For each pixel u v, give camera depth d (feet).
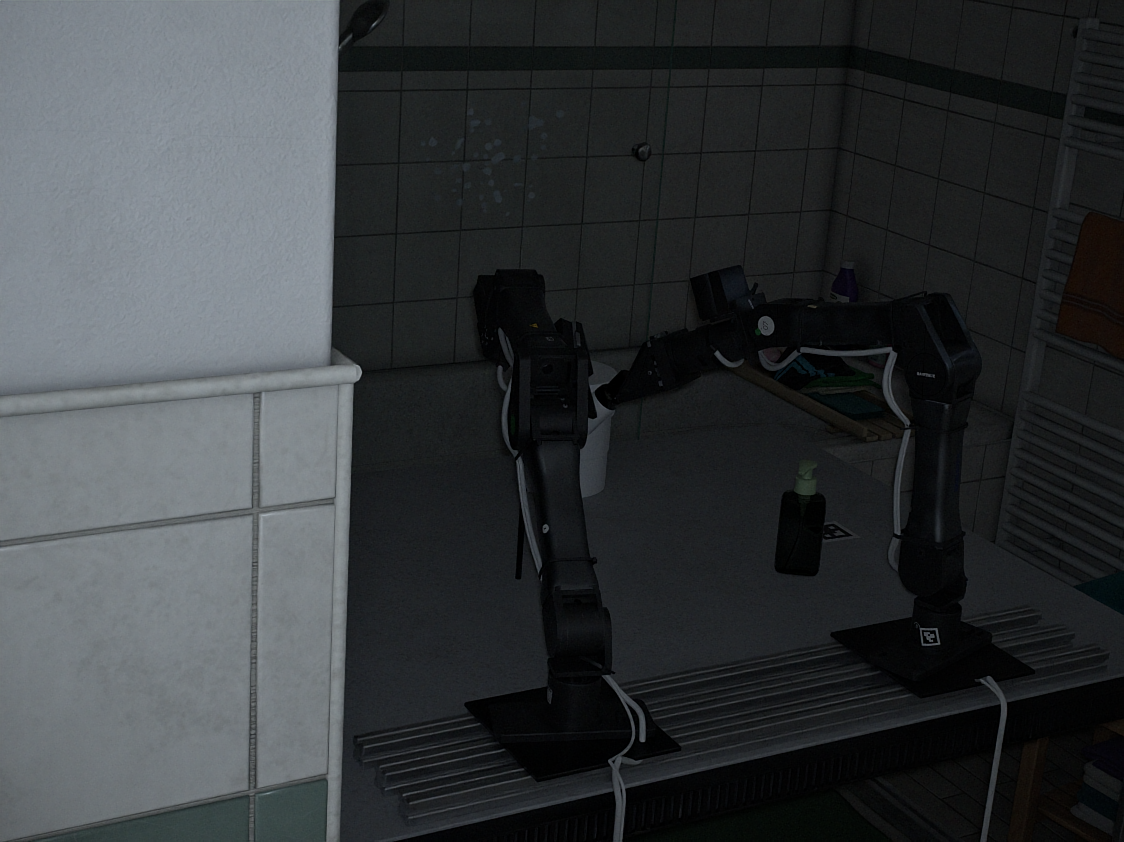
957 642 7.535
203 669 2.808
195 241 2.595
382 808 6.311
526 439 6.942
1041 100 12.081
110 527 2.661
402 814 6.231
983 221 12.696
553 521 6.766
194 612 2.768
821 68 13.751
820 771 6.900
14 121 2.418
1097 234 11.305
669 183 13.413
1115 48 11.464
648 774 6.657
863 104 13.742
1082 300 11.484
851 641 7.595
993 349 12.739
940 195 13.070
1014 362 12.564
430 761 6.446
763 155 13.749
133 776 2.808
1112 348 11.265
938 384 7.110
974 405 12.885
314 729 2.945
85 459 2.601
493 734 6.641
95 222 2.515
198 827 2.897
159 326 2.611
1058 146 11.986
